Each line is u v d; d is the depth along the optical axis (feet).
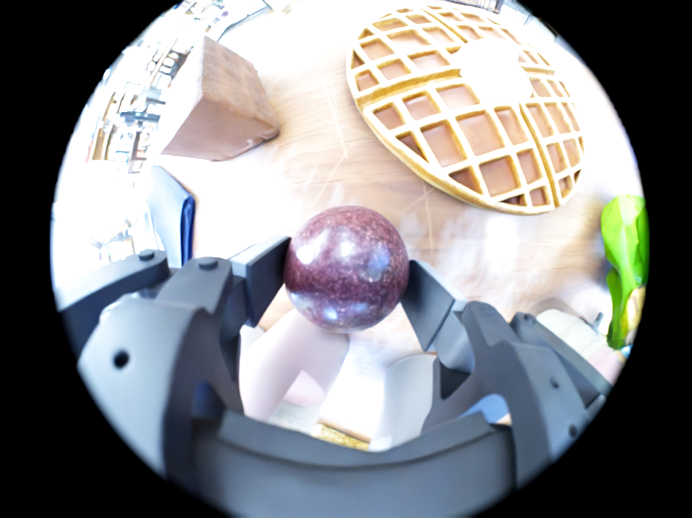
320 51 0.251
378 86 0.207
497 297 0.272
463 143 0.195
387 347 0.366
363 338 0.378
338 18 0.201
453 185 0.216
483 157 0.190
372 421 0.469
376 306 0.169
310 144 0.316
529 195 0.176
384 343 0.366
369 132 0.281
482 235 0.263
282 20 2.315
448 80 0.185
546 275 0.224
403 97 0.205
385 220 0.206
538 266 0.230
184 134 0.171
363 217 0.188
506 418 0.304
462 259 0.283
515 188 0.192
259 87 0.273
